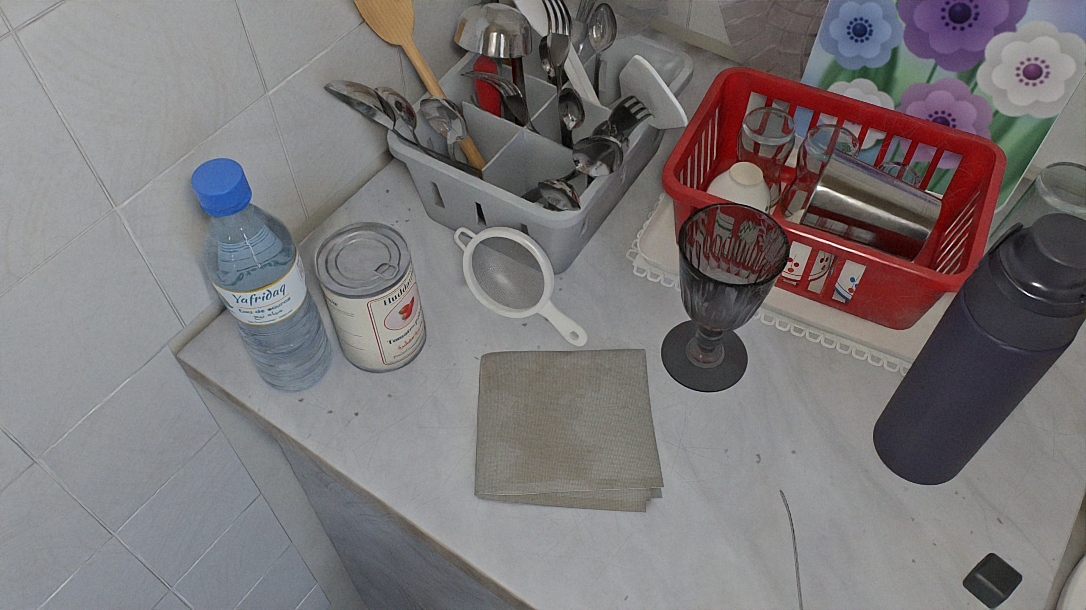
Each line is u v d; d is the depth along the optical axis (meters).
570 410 0.708
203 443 0.851
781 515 0.660
